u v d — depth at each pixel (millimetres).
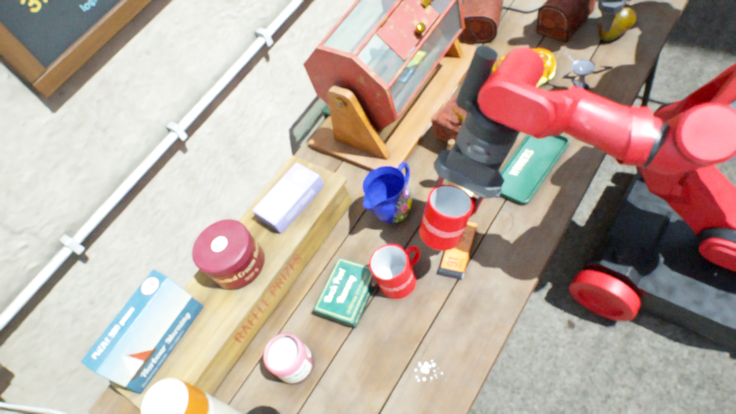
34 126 948
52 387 1173
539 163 1230
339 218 1272
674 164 724
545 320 1782
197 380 1050
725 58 2166
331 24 1488
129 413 1154
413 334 1090
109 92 1038
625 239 1663
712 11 2314
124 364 997
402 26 1185
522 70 778
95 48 964
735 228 1427
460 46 1446
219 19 1183
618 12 1281
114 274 1200
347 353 1103
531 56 809
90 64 989
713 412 1528
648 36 1358
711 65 2163
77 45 937
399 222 1224
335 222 1263
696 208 1453
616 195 1961
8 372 1076
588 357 1690
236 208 1441
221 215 1405
